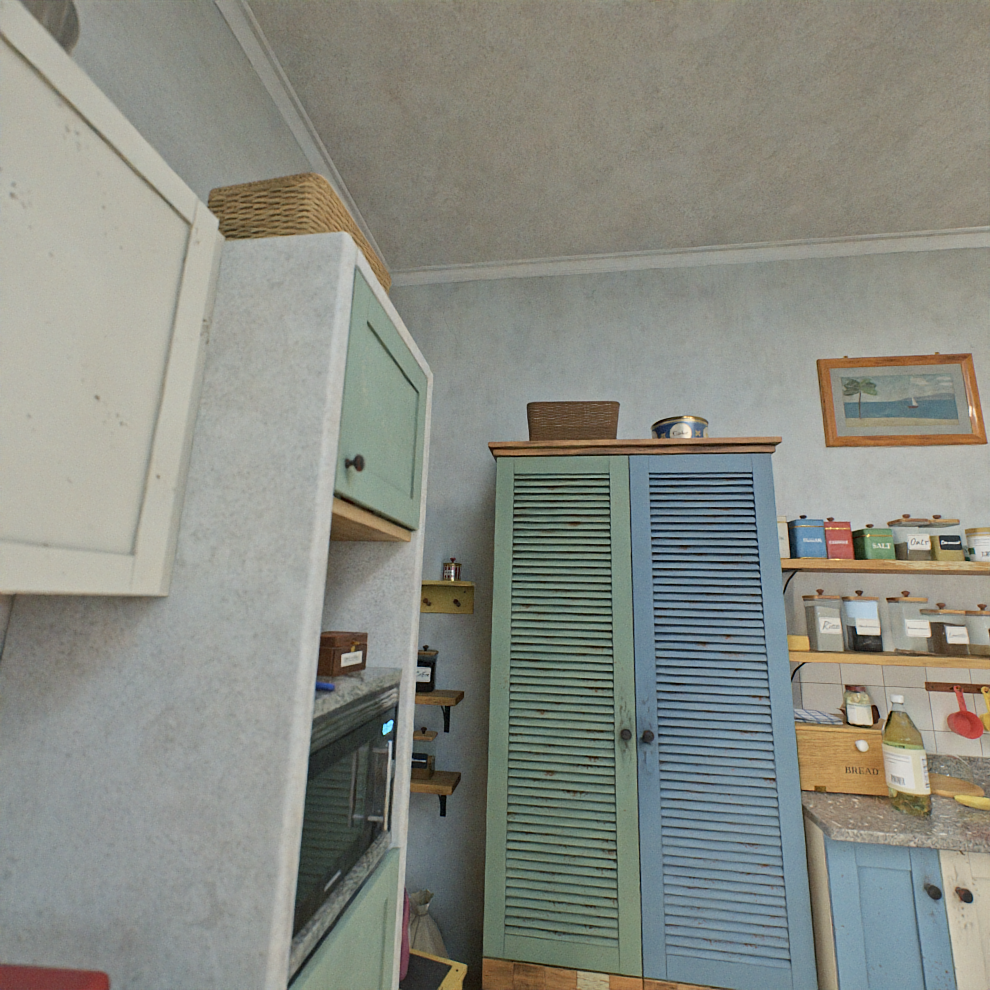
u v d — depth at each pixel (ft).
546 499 5.877
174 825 2.485
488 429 7.813
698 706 5.209
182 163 4.179
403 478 4.198
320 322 2.966
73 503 2.165
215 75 4.572
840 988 4.355
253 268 3.116
